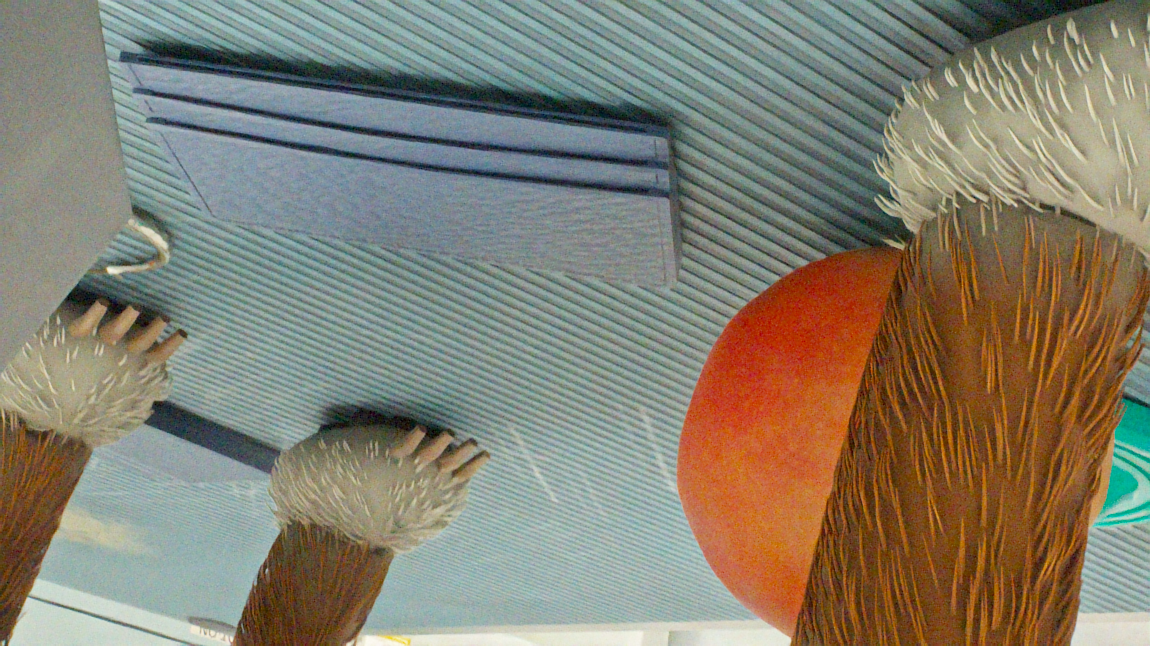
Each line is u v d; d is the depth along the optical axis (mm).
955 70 310
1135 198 291
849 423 309
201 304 537
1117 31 288
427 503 599
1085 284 297
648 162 380
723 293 457
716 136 379
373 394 589
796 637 301
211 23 374
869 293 385
